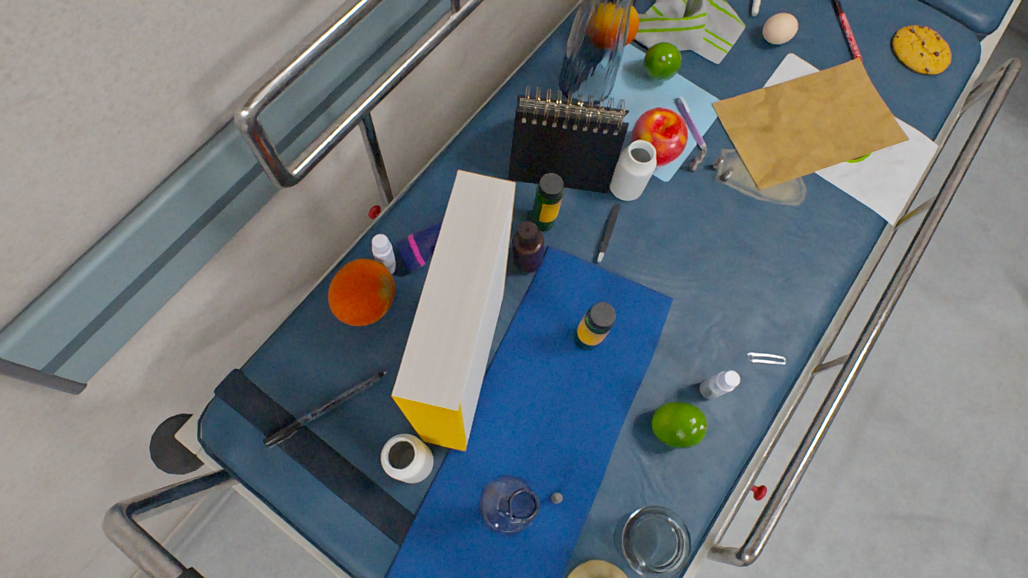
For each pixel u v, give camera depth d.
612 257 0.795
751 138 0.866
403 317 0.752
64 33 0.473
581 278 0.779
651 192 0.830
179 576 0.525
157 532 1.209
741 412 0.740
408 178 1.192
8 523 0.787
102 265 0.626
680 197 0.830
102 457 0.881
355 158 0.973
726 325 0.773
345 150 0.933
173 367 0.896
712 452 0.722
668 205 0.825
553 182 0.712
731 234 0.816
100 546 1.041
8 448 0.703
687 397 0.740
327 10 0.710
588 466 0.703
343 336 0.740
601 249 0.785
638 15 0.907
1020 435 1.552
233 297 0.919
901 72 0.925
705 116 0.874
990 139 1.853
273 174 0.629
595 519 0.688
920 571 1.429
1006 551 1.455
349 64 0.772
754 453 0.740
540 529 0.678
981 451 1.532
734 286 0.791
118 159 0.590
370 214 1.010
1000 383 1.595
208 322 0.903
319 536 0.668
